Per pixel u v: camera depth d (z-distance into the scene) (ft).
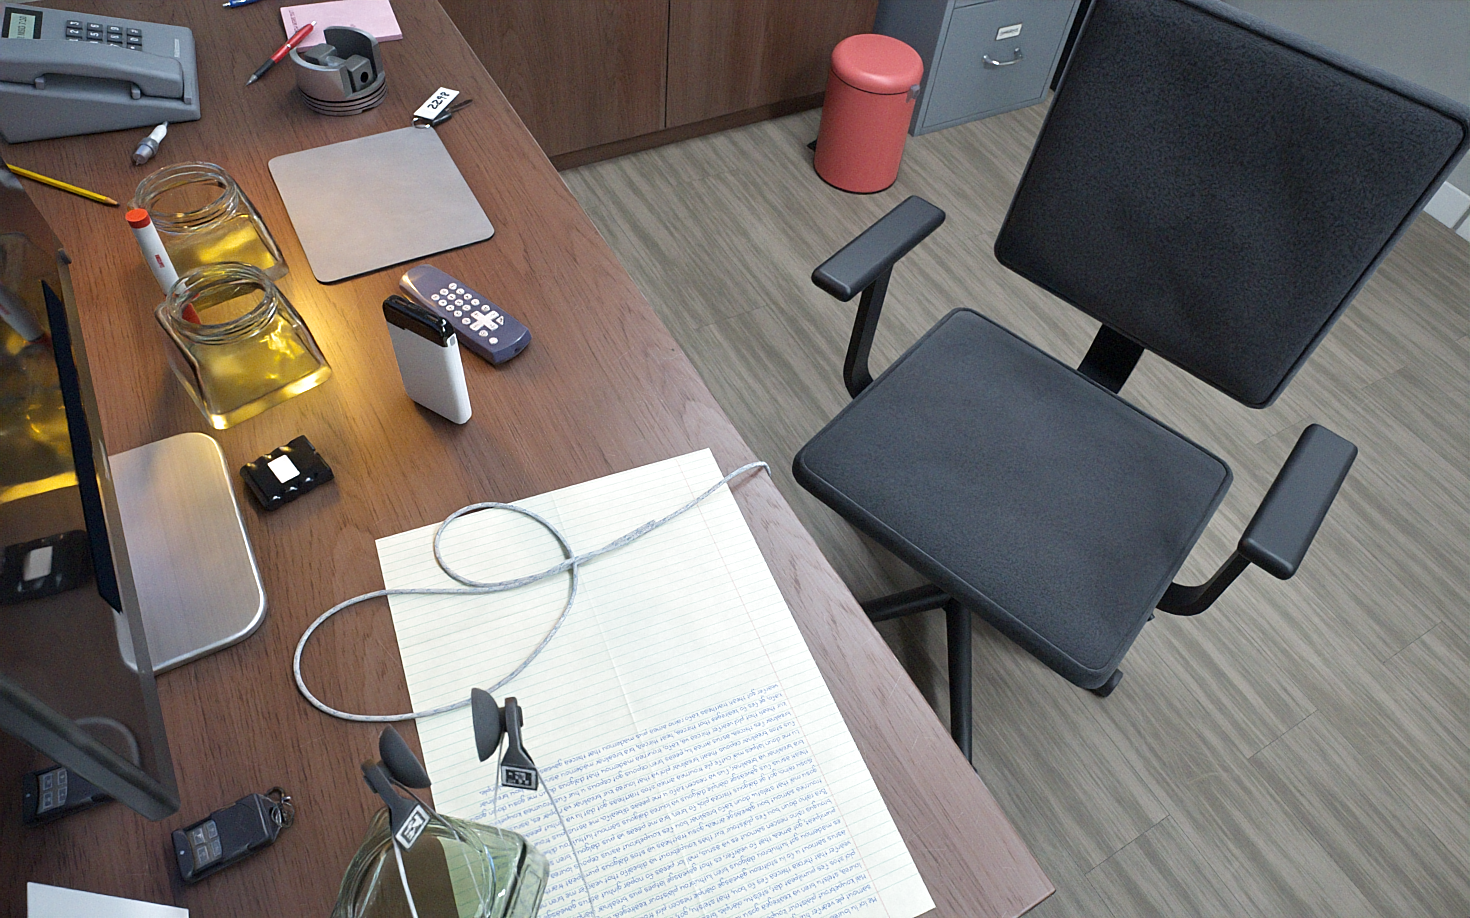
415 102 3.920
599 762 2.293
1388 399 6.868
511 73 6.678
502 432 2.893
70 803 2.090
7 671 1.375
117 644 1.835
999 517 3.997
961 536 3.928
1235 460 6.355
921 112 8.206
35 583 1.590
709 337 6.618
